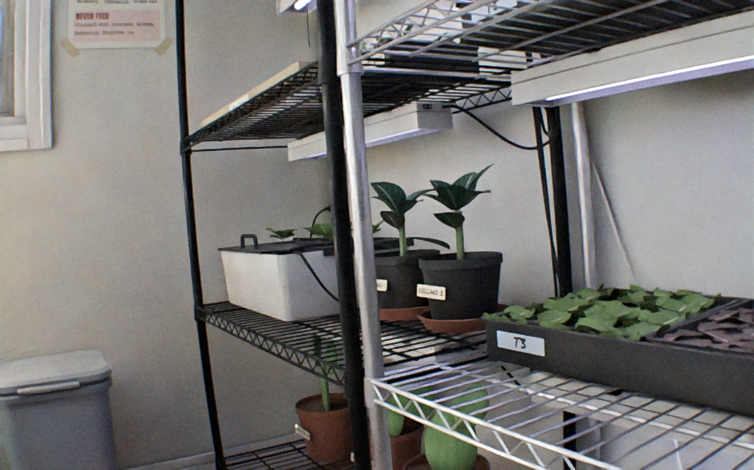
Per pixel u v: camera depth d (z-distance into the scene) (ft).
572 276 3.747
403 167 5.241
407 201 4.085
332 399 5.754
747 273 2.729
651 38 2.254
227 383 5.873
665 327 2.240
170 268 5.605
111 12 5.270
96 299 5.247
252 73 6.007
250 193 6.008
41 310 4.988
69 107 5.110
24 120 5.068
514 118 4.053
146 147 5.485
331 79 2.823
